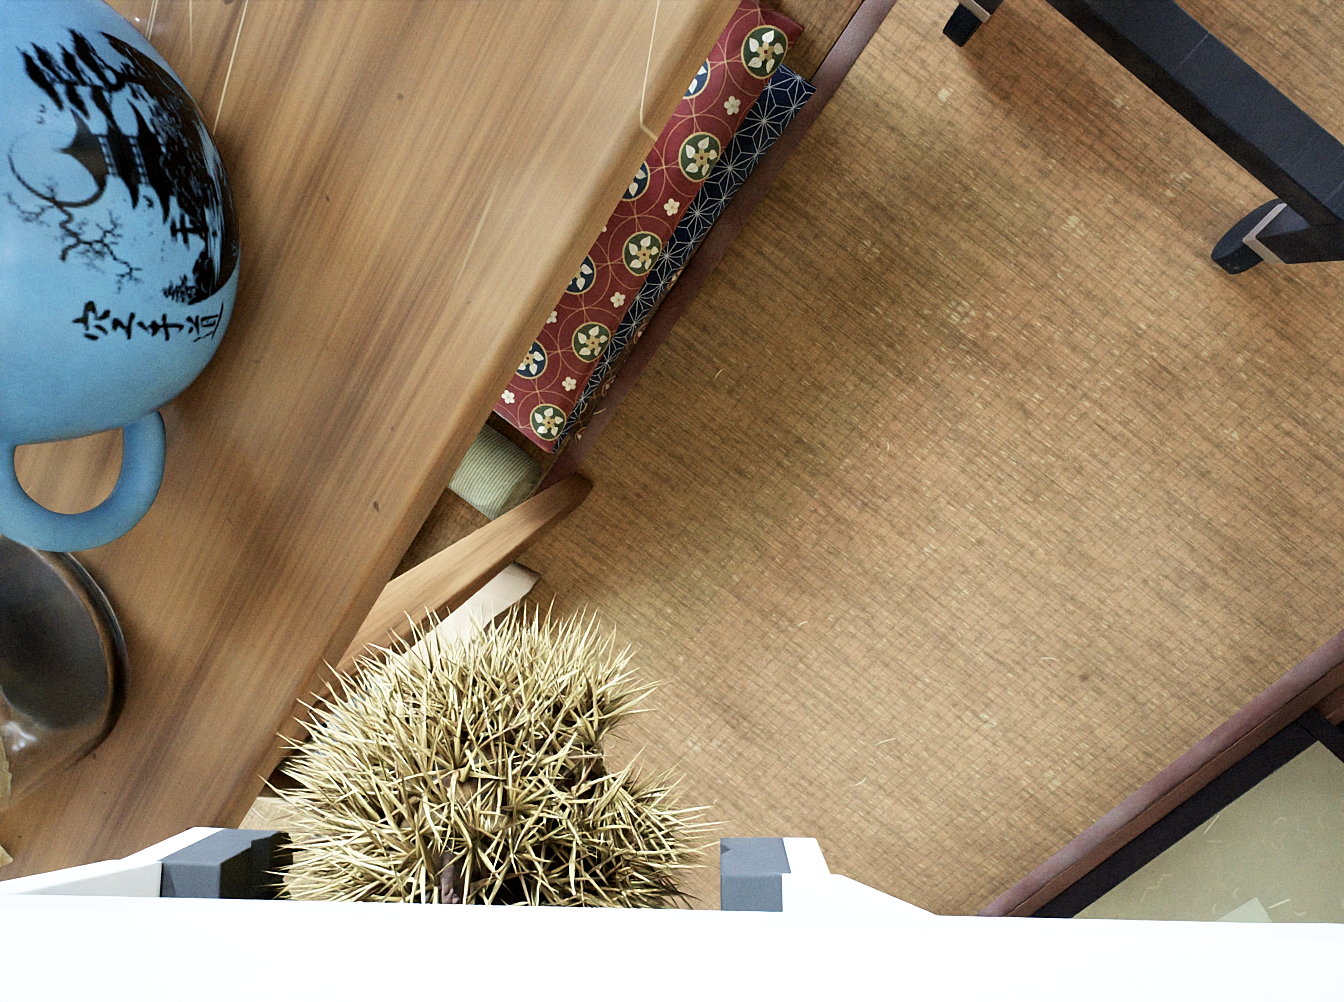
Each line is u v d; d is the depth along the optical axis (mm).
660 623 984
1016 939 57
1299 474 776
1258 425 771
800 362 849
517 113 167
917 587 896
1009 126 741
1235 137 541
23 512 166
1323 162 530
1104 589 850
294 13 171
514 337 185
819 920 61
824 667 952
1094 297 768
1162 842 892
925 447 847
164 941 57
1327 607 807
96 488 223
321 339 193
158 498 220
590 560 979
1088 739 905
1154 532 822
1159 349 770
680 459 912
